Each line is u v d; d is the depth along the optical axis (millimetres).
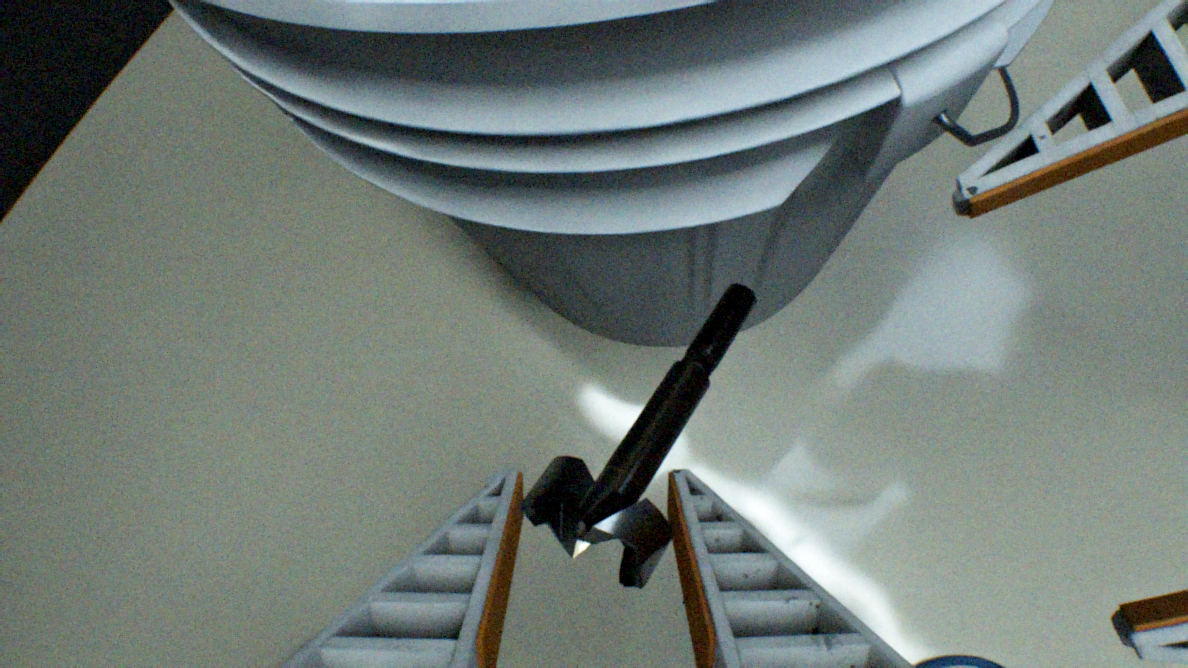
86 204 554
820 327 427
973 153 435
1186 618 90
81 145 571
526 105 129
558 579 419
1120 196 412
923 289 421
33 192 570
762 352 430
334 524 451
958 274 420
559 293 331
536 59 116
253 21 131
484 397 453
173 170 543
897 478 399
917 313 419
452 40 113
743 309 187
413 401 461
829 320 427
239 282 506
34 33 498
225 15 145
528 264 283
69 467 498
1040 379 397
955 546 385
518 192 181
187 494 474
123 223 541
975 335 410
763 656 98
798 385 421
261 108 541
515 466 439
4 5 465
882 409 410
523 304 463
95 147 567
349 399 469
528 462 439
